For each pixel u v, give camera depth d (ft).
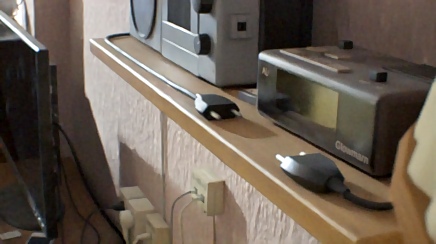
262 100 1.955
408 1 2.143
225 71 2.293
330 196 1.458
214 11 2.259
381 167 1.520
